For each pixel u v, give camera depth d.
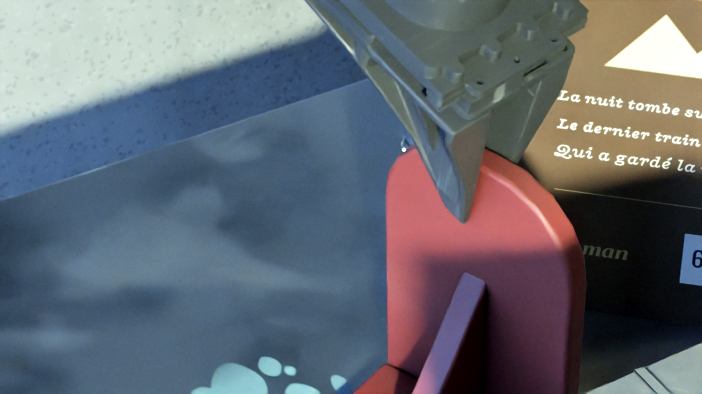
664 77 0.946
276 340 1.016
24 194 1.084
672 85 0.948
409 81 0.834
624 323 1.041
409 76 0.836
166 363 0.999
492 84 0.819
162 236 1.067
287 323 1.025
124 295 1.033
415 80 0.835
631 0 0.921
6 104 1.310
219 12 1.362
